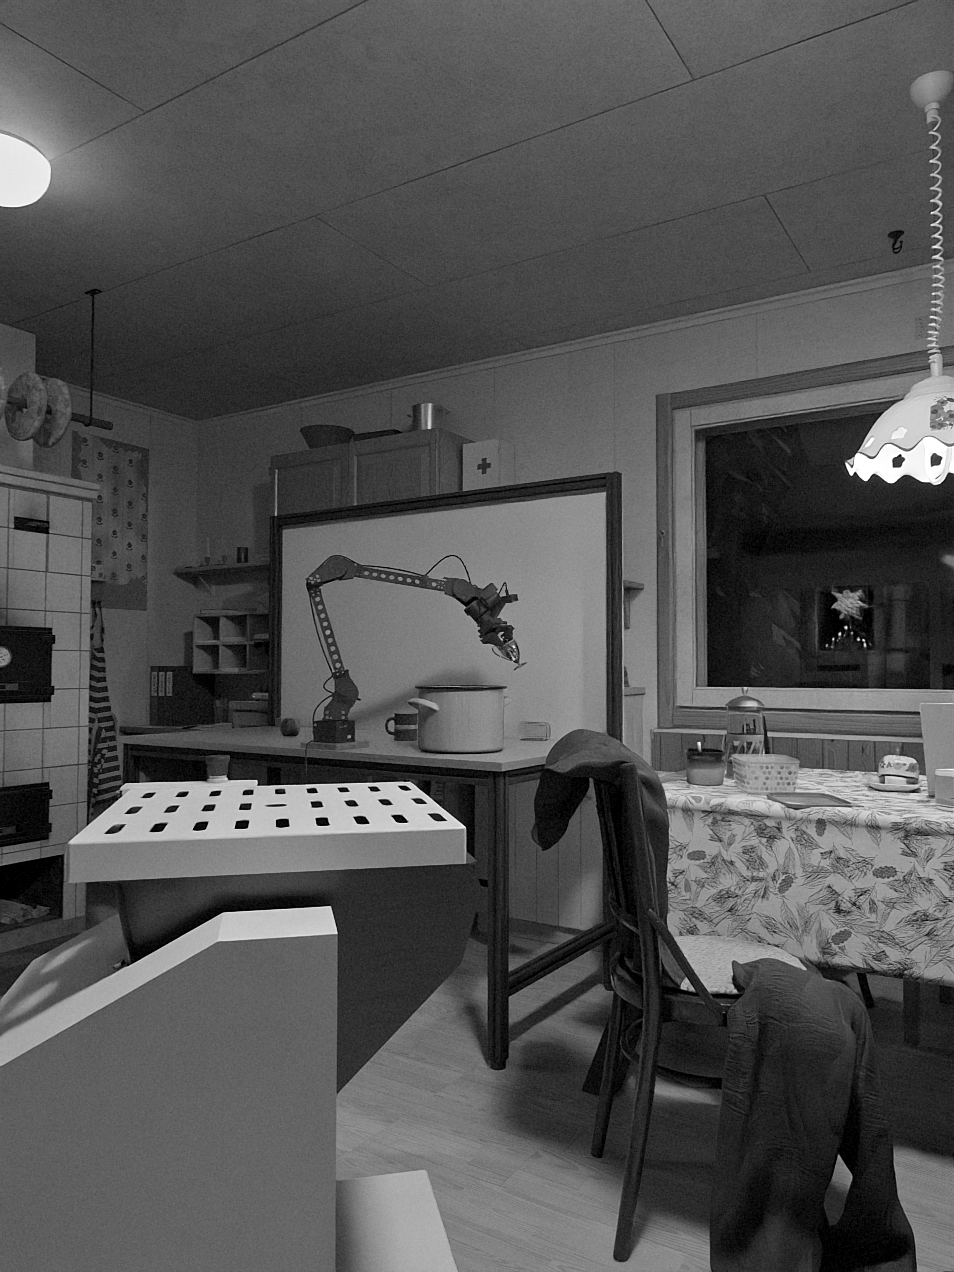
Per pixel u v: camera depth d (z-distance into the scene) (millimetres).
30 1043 922
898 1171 1888
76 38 2018
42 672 3463
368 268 3174
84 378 4382
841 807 1913
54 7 1923
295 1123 958
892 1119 2107
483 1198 1790
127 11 1935
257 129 2357
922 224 2854
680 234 2922
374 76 2146
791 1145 1547
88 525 3666
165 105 2257
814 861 1902
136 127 2349
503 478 3930
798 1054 1531
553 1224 1706
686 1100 2198
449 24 1972
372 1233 1461
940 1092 2242
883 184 2619
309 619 3806
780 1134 1555
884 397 3192
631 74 2137
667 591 3608
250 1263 943
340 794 1418
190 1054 936
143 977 953
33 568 3464
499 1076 2326
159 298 3434
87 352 4022
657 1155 1949
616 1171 1887
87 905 3999
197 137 2393
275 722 3845
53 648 3527
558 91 2200
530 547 3221
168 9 1929
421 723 2663
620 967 1781
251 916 1042
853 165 2521
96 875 1030
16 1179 895
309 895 1123
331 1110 967
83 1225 908
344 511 3674
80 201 2722
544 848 1776
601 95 2215
